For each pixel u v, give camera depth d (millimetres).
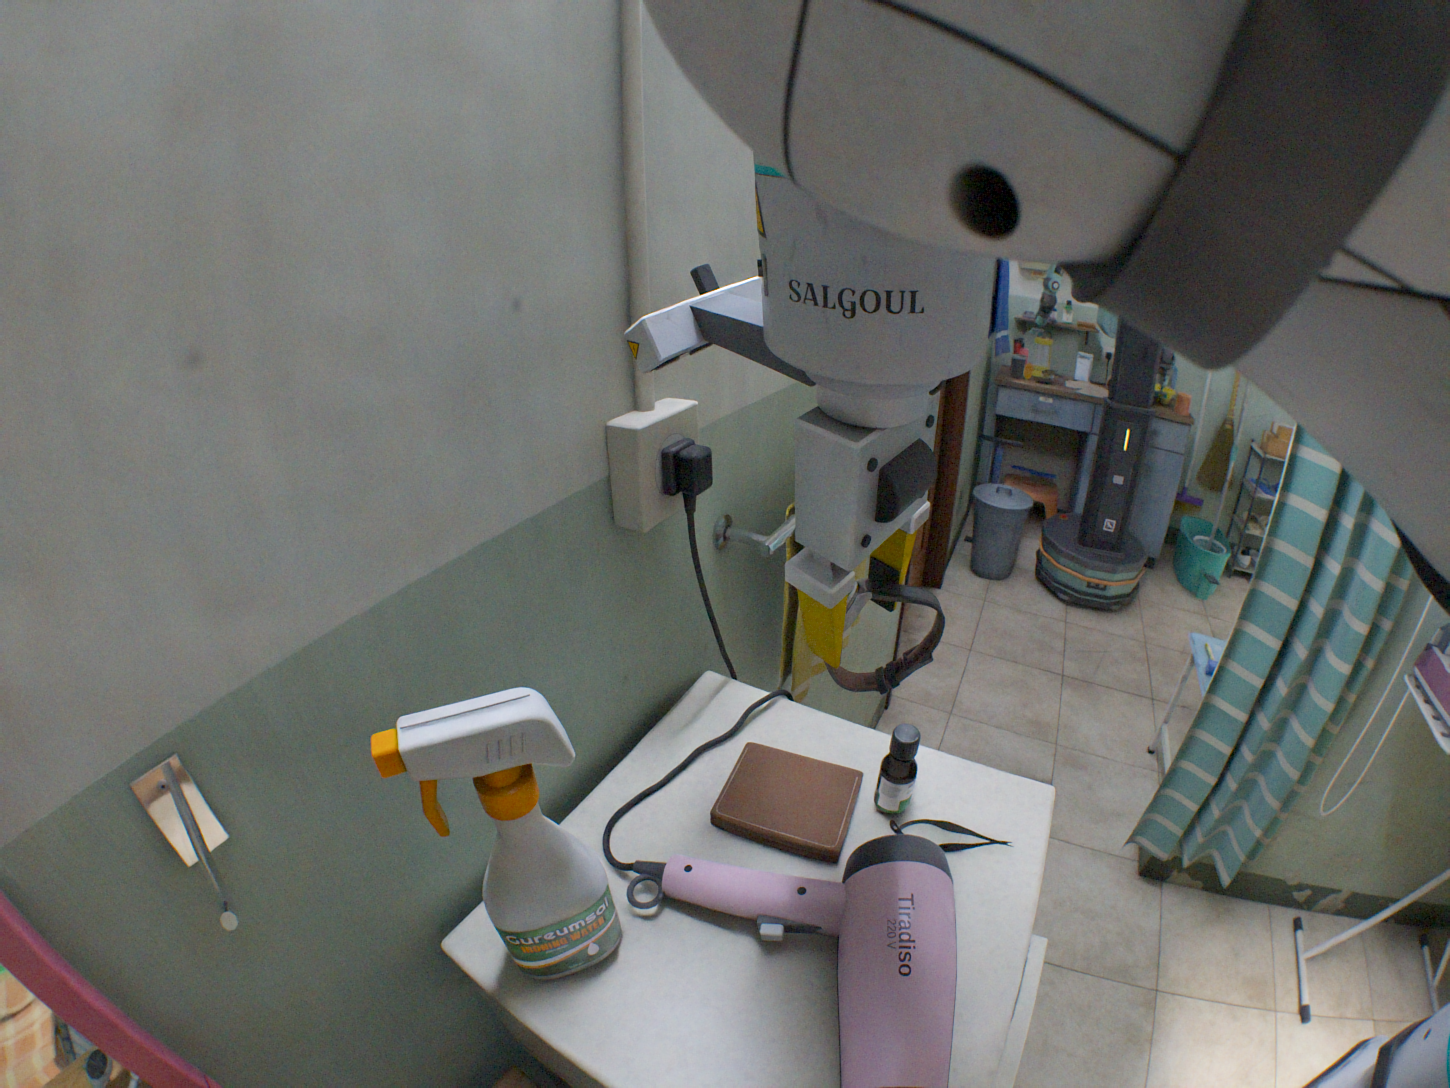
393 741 238
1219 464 2581
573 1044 290
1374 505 654
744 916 359
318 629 268
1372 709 757
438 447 318
